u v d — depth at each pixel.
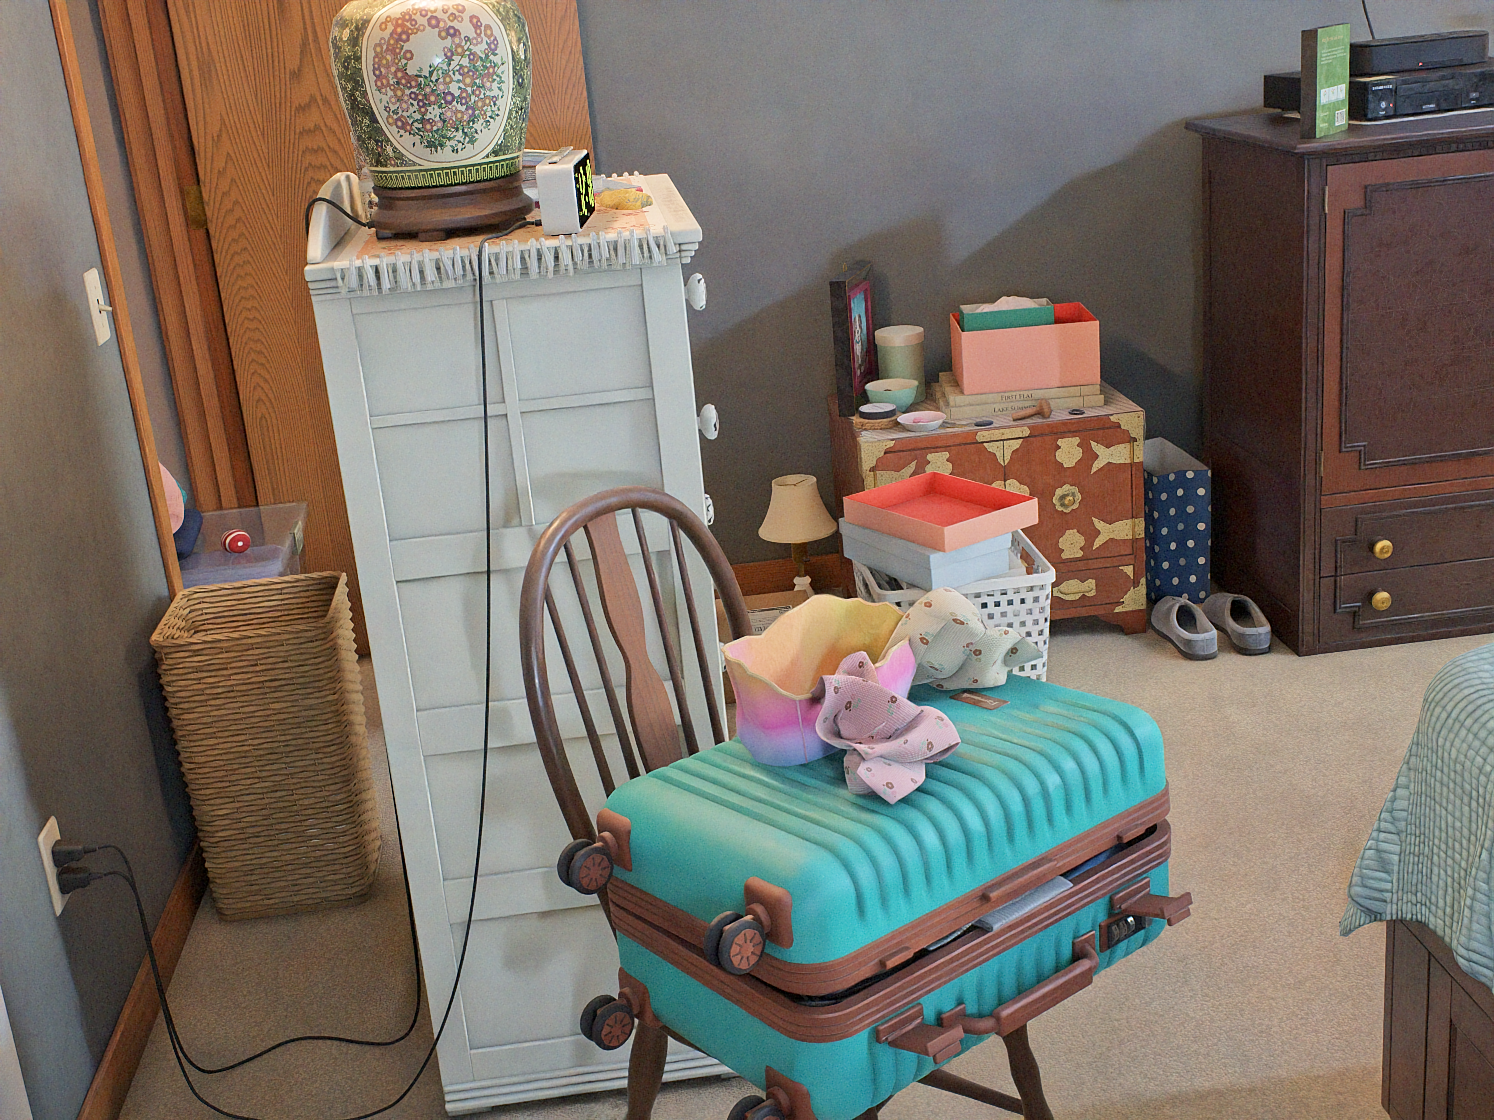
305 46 3.587
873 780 1.570
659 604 1.947
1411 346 3.386
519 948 2.298
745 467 4.093
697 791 1.677
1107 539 3.682
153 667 2.895
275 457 3.835
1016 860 1.626
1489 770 1.707
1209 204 3.774
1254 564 3.766
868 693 1.639
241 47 3.574
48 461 2.476
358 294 2.003
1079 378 3.669
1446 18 3.947
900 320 4.025
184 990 2.716
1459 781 1.765
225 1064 2.515
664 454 2.109
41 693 2.333
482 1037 2.333
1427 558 3.527
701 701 2.212
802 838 1.555
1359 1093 2.233
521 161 2.129
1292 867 2.777
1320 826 2.894
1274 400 3.548
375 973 2.714
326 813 2.863
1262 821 2.927
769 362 4.023
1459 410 3.437
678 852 1.609
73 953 2.341
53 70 2.726
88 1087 2.340
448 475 2.096
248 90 3.600
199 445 3.851
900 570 3.224
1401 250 3.325
